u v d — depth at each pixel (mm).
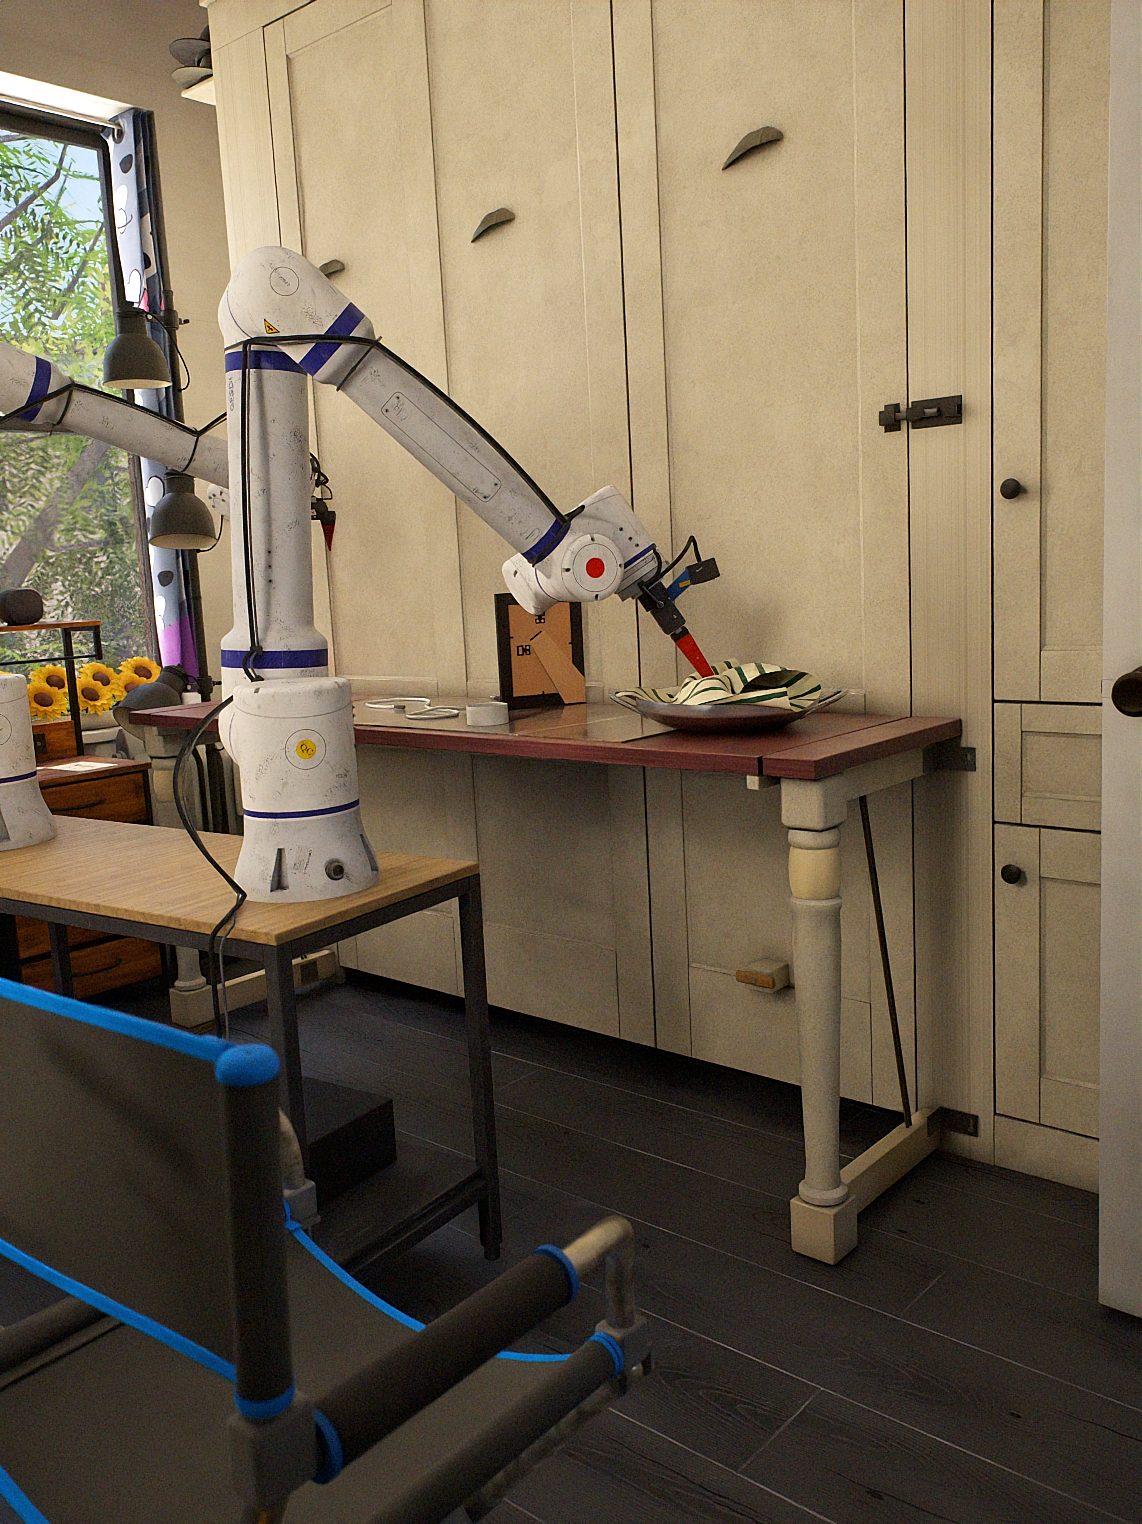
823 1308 1788
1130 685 1546
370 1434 715
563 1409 924
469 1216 2090
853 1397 1598
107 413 2306
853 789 1929
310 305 1706
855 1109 2416
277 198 3037
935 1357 1669
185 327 3659
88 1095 741
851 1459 1490
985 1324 1734
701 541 2390
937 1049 2211
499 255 2615
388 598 2988
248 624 1876
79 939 3099
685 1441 1534
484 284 2653
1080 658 1957
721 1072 2620
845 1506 1418
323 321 1715
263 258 1694
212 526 3135
